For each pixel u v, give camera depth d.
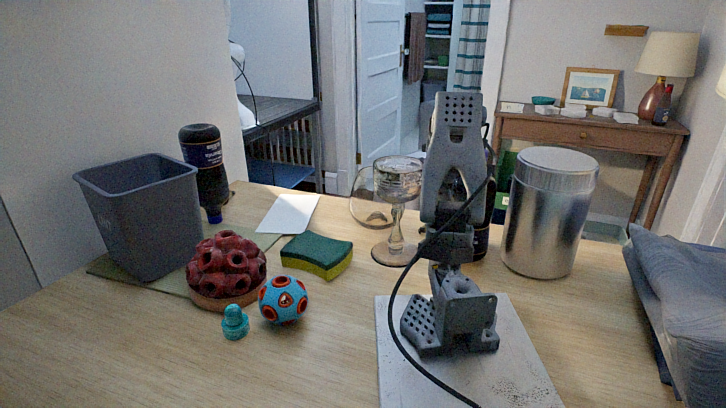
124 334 0.445
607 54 2.023
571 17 2.009
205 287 0.465
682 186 1.795
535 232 0.518
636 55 1.980
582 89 2.100
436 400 0.361
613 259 0.595
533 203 0.505
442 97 0.418
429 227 0.447
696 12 1.824
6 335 0.439
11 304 0.486
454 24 4.110
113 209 0.461
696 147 1.717
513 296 0.515
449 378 0.383
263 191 0.805
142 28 0.592
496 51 2.185
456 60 4.245
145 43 0.602
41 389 0.377
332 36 2.462
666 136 1.810
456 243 0.436
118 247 0.513
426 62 4.414
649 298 0.438
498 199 2.185
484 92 2.300
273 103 2.496
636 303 0.504
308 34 2.420
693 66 1.747
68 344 0.429
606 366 0.413
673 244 0.536
